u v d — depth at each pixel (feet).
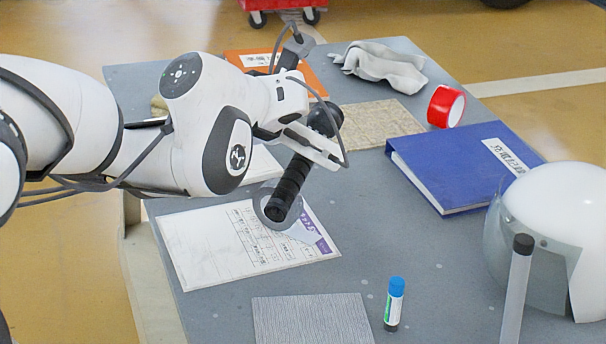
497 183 5.475
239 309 4.337
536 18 14.994
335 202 5.283
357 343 4.156
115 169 3.267
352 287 4.555
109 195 9.075
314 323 4.262
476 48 13.533
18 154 2.222
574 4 15.829
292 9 14.544
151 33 13.176
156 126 3.454
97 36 12.928
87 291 7.675
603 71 13.037
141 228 7.394
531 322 4.408
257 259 4.714
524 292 2.773
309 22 13.897
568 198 4.334
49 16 13.527
